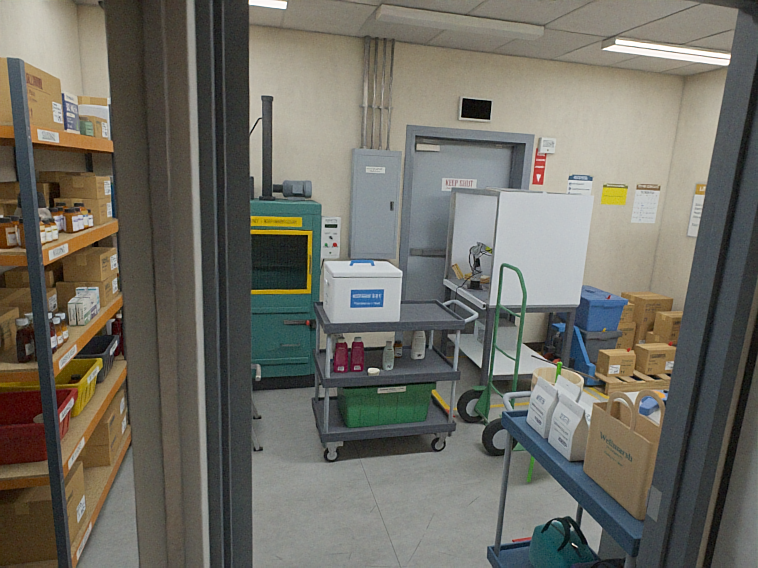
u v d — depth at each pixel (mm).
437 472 2987
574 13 3313
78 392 2263
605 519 1397
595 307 4461
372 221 4368
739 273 1002
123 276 631
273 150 4154
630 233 5196
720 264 1038
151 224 626
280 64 4025
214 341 765
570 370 2848
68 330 2221
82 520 2239
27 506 1961
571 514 2666
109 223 2619
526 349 4550
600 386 4345
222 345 820
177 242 638
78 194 2486
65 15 3389
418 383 3090
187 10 587
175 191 624
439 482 2890
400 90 4302
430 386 3097
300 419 3545
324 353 3322
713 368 1060
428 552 2347
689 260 4920
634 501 1406
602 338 4533
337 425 3085
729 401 1061
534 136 4685
